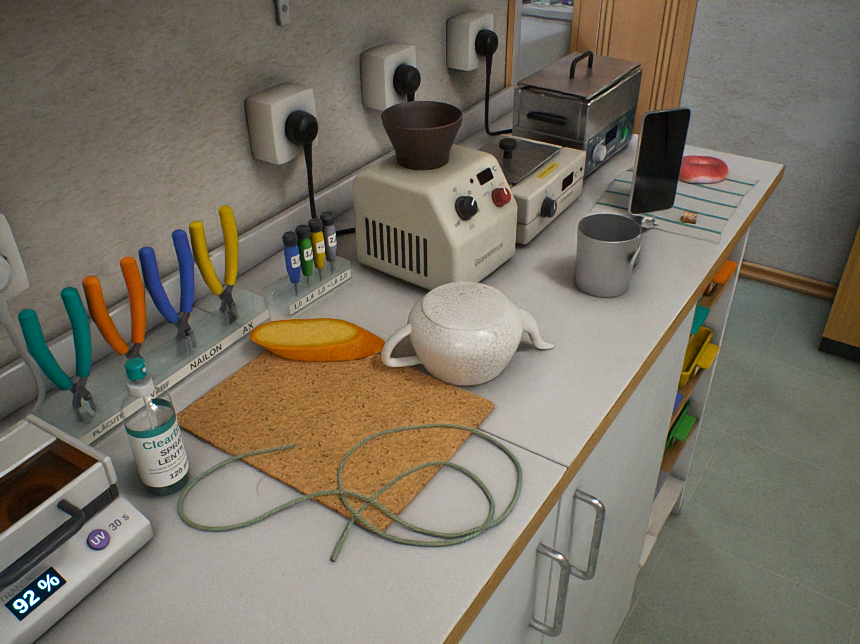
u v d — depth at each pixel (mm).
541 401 847
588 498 861
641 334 949
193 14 893
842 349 2370
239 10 947
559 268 1080
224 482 753
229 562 675
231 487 747
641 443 1112
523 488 743
